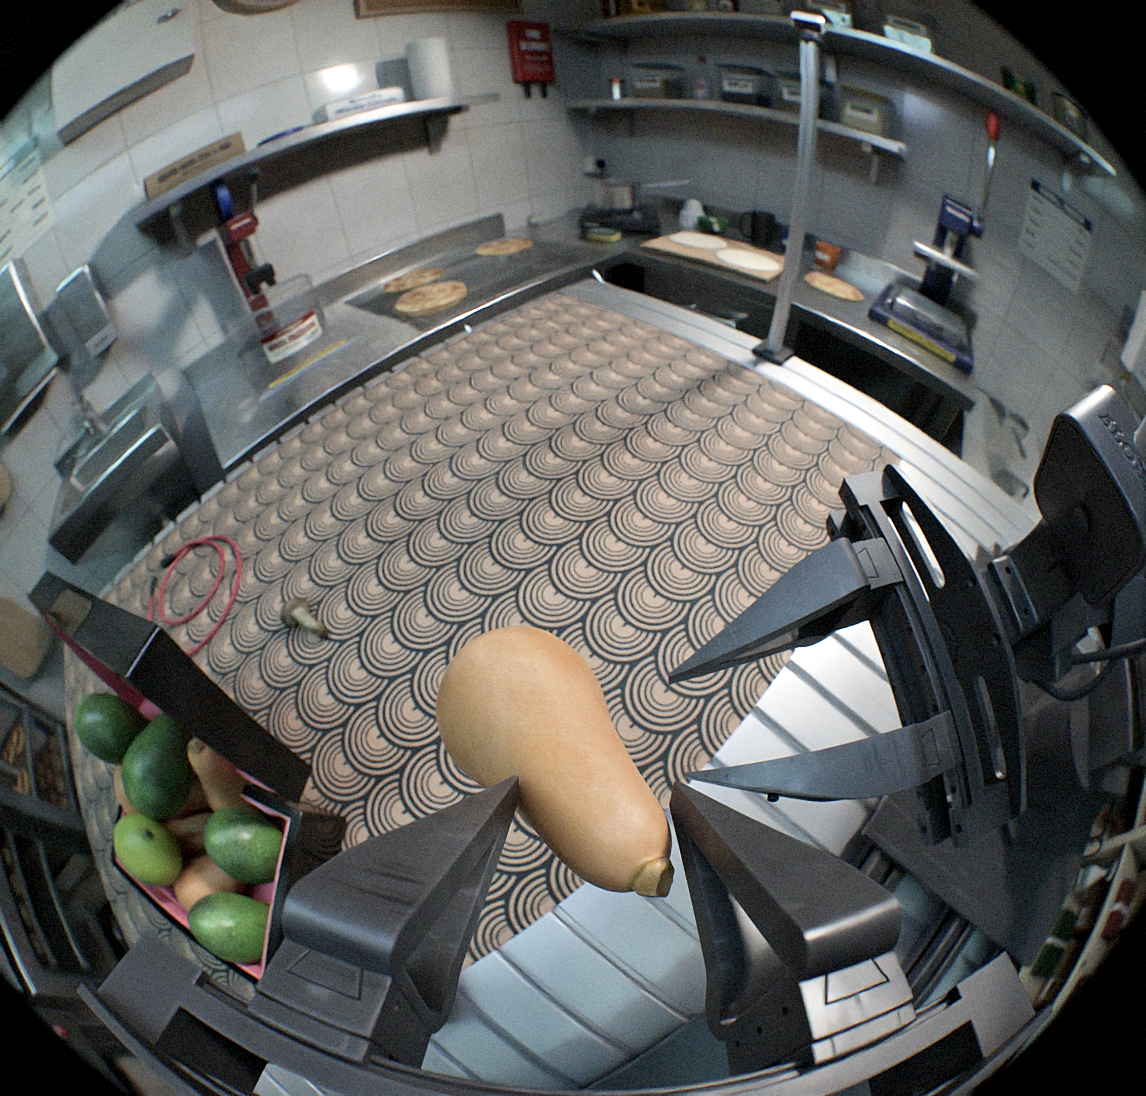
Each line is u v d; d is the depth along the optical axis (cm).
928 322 69.2
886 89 44.4
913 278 89.7
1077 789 11.3
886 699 31.8
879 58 33.2
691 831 9.2
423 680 38.1
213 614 44.1
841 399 57.7
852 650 35.9
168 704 15.0
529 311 80.0
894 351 72.0
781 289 54.9
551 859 28.3
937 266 63.0
